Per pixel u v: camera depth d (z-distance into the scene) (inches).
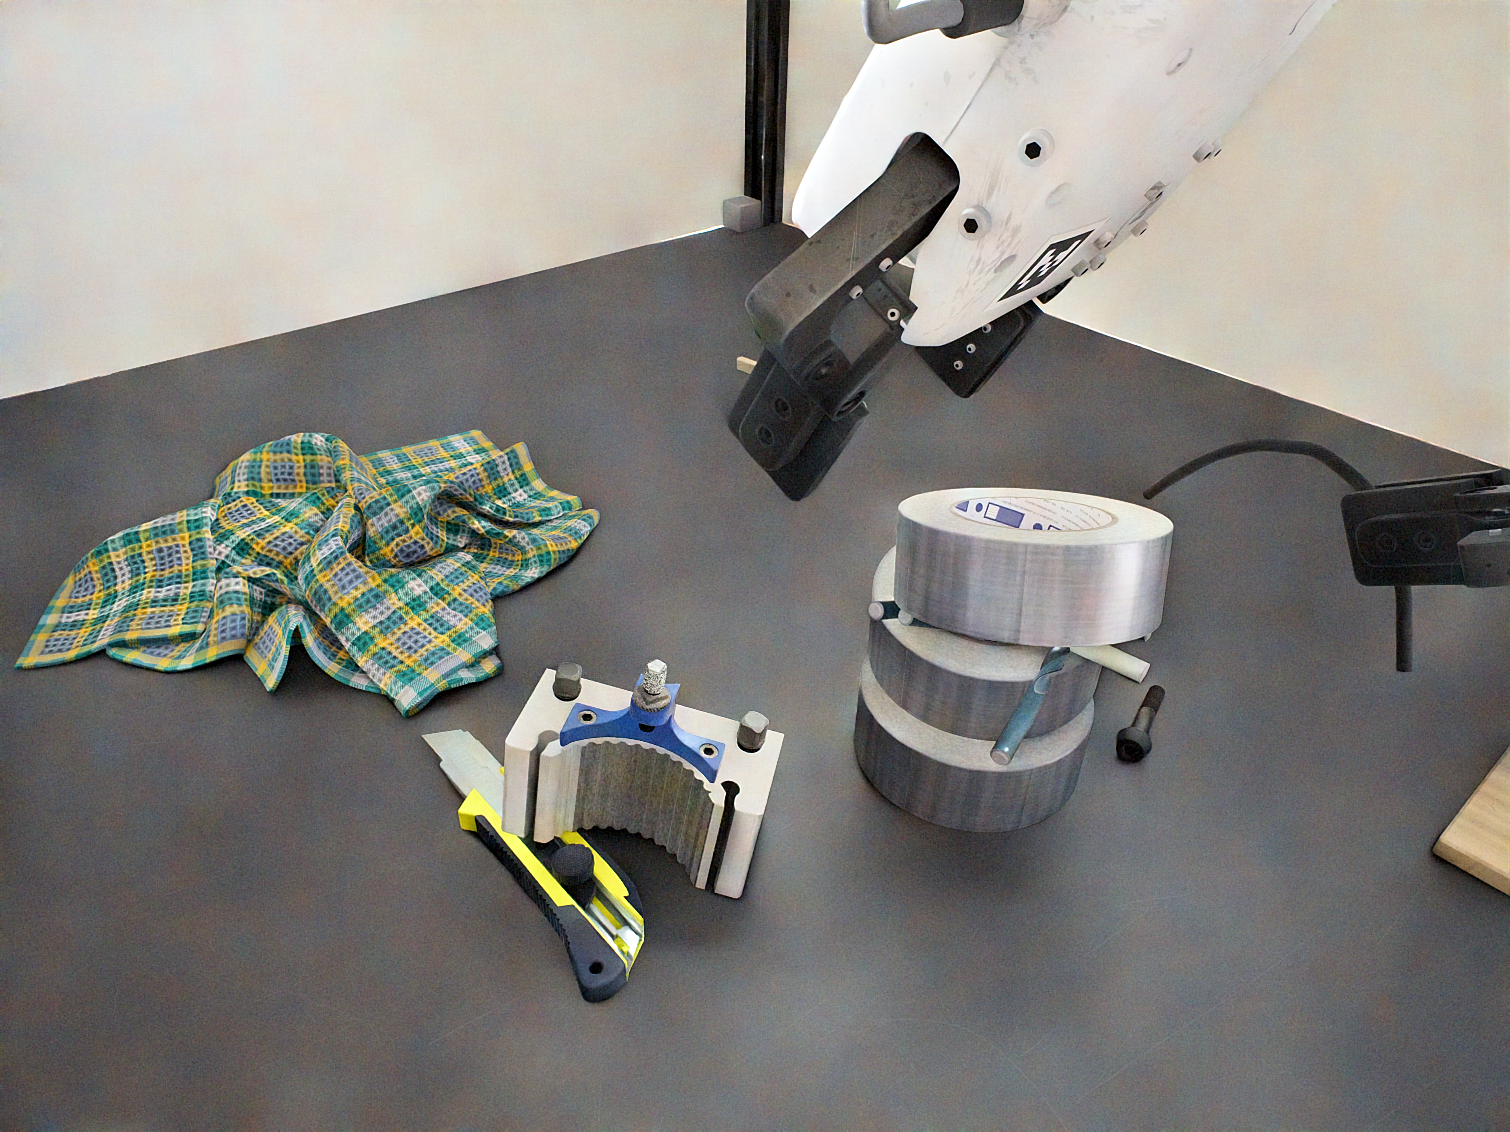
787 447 10.63
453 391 39.84
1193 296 42.39
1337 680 27.10
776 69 53.65
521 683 26.28
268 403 38.63
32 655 26.66
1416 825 23.17
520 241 49.50
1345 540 32.57
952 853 22.17
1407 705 26.38
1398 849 22.61
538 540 29.74
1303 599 29.98
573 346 43.60
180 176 39.00
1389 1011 19.49
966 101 7.58
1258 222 39.51
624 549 31.31
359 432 36.97
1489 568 10.92
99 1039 18.53
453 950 20.03
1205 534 32.69
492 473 32.79
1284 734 25.41
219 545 29.39
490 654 26.64
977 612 18.96
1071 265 9.80
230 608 26.56
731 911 20.86
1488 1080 18.50
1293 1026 19.18
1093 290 45.58
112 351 40.01
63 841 22.02
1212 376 42.42
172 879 21.27
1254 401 40.58
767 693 26.17
